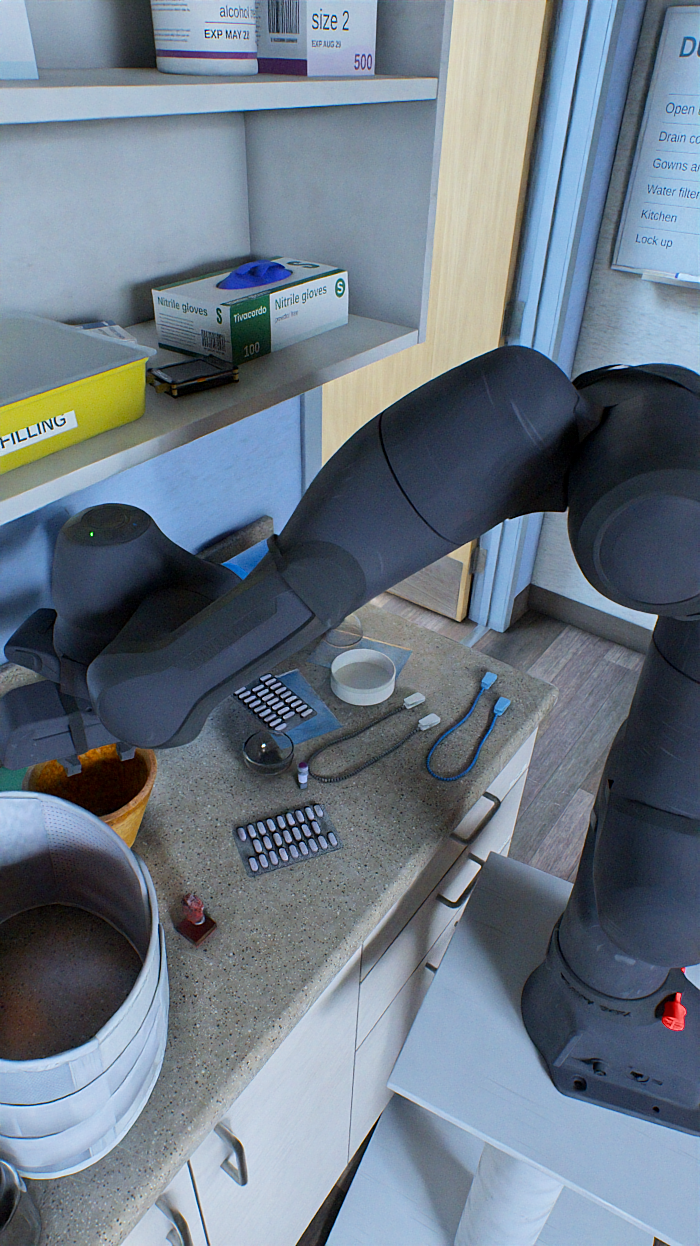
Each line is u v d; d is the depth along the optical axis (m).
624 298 2.260
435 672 1.254
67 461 0.714
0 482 0.678
